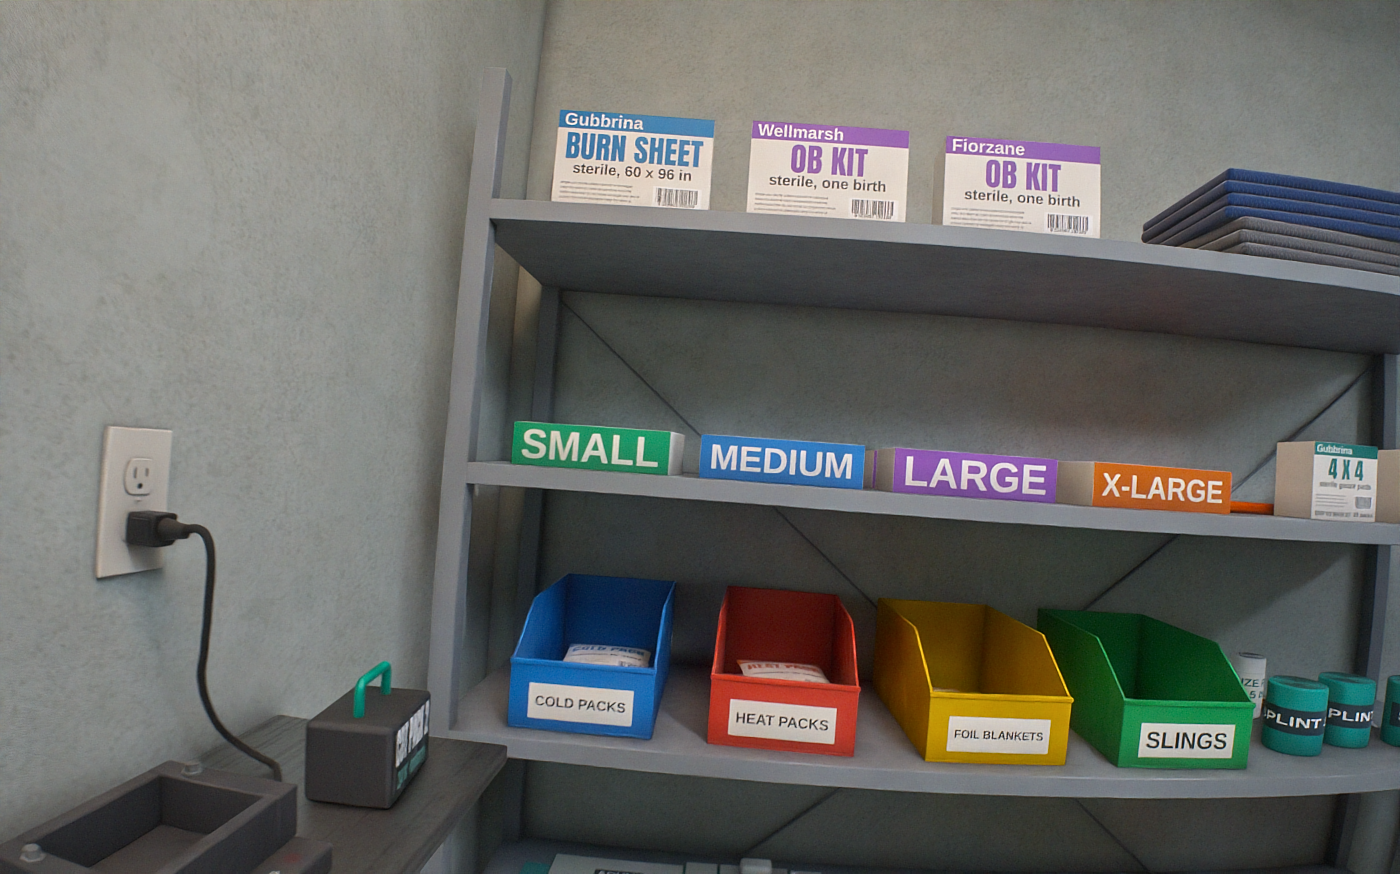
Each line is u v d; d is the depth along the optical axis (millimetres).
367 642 956
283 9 666
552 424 1089
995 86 1479
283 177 705
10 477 426
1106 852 1407
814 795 1433
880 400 1461
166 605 583
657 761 1003
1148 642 1333
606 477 1021
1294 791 969
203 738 631
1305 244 1067
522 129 1440
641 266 1252
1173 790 977
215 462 640
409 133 967
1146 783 979
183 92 552
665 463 1066
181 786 460
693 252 1145
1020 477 1060
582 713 1047
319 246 783
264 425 711
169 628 587
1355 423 1425
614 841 1441
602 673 1050
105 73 468
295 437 767
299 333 760
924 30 1489
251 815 429
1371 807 1387
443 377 1155
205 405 622
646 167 1114
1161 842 1404
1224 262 1005
